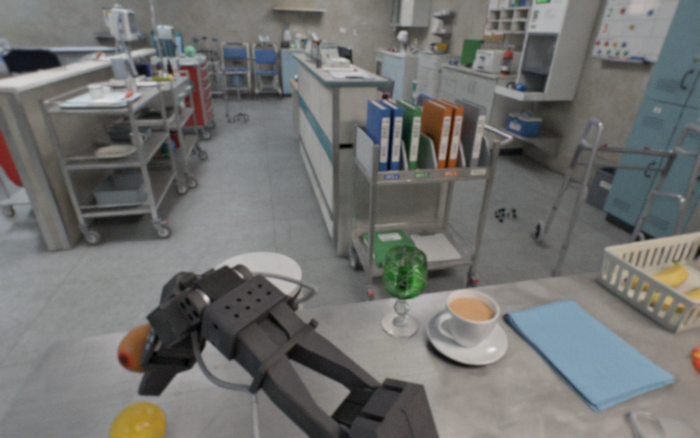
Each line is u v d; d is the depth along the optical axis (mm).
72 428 508
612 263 797
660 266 883
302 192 3429
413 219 2500
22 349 1726
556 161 4119
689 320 691
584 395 570
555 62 3600
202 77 4637
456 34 5963
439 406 553
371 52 8252
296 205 3181
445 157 1836
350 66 2682
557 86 3716
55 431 504
